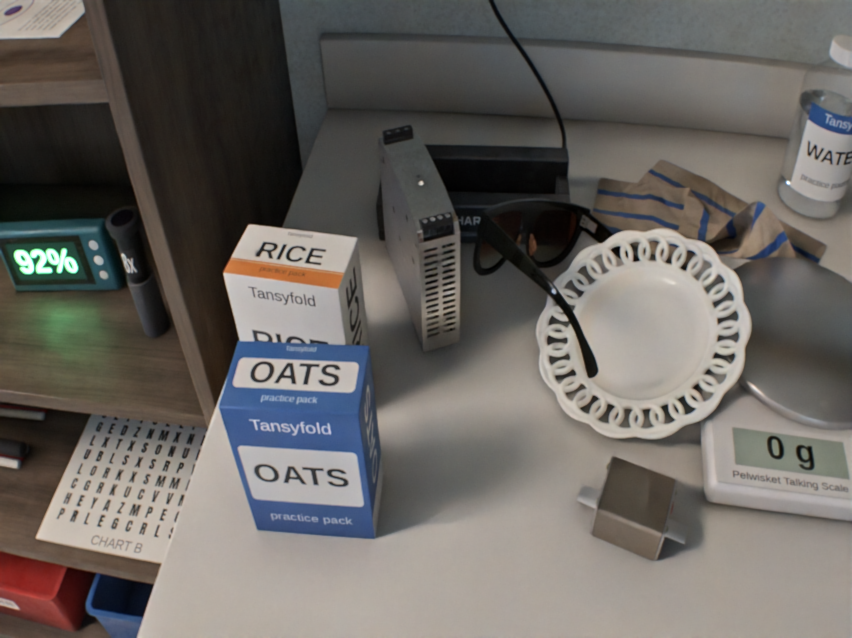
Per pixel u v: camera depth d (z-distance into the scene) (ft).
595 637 1.530
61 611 4.090
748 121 2.691
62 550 3.397
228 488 1.815
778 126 2.679
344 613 1.595
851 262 2.244
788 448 1.691
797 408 1.735
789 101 2.608
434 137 2.774
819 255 2.265
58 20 1.959
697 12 2.533
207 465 1.862
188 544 1.717
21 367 2.646
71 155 3.303
